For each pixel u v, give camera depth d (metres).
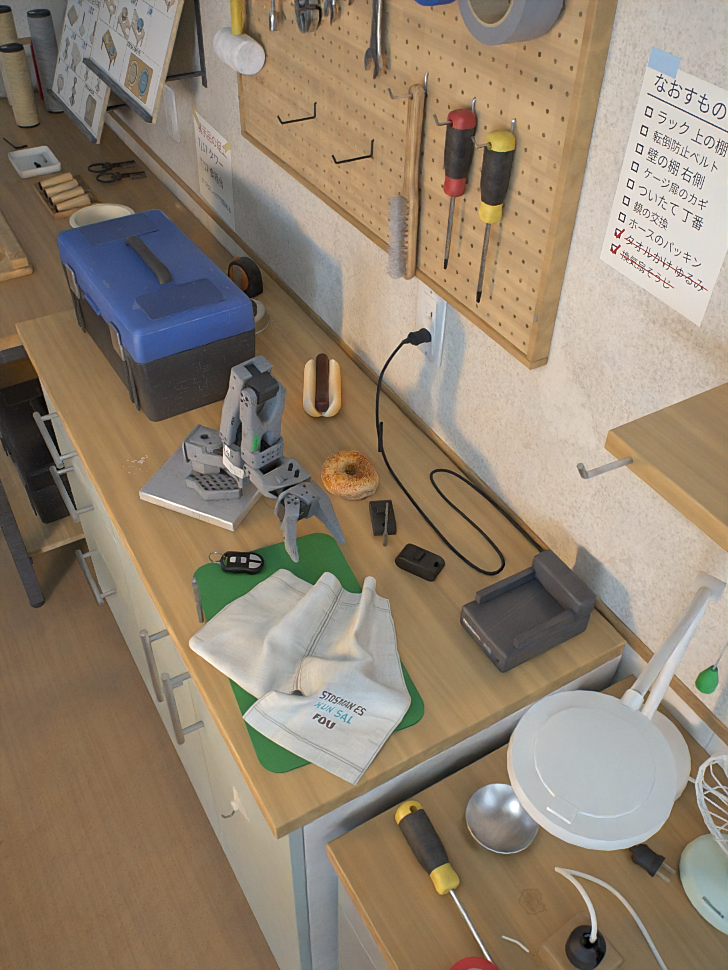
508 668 1.050
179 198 2.143
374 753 0.970
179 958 1.584
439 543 1.220
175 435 1.382
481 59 0.946
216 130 1.775
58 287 1.813
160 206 2.108
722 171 0.750
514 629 1.060
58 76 2.360
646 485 0.980
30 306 1.755
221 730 1.004
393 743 0.985
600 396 0.999
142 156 2.307
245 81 1.514
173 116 1.965
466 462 1.327
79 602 2.204
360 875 0.922
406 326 1.349
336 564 1.180
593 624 1.119
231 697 1.025
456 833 0.959
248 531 1.229
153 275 1.403
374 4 1.057
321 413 1.404
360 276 1.429
